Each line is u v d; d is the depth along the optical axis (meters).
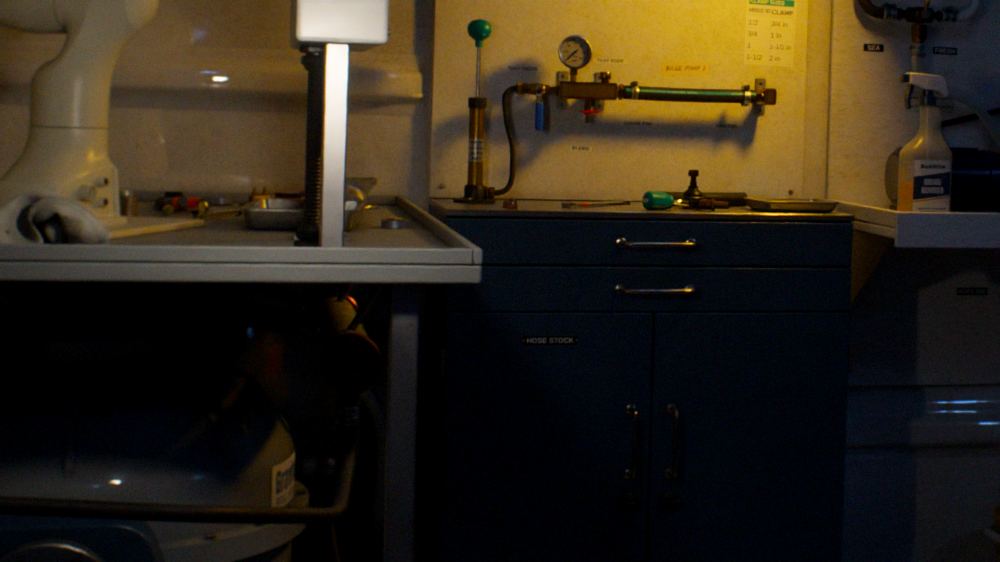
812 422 3.153
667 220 3.081
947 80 3.549
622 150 3.371
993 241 3.158
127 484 2.302
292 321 2.518
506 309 2.998
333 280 2.072
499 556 3.003
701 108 3.412
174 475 2.344
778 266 3.438
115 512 2.023
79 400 2.350
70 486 2.273
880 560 3.552
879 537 3.551
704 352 3.095
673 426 3.083
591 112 3.263
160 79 3.118
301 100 3.217
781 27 3.452
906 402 3.561
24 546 2.065
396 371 2.146
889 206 3.521
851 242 3.166
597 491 3.048
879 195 3.514
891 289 3.525
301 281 2.063
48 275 1.985
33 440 2.296
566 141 3.341
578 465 3.038
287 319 2.516
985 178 3.397
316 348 3.240
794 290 3.138
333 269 2.072
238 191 3.197
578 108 3.346
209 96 3.169
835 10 3.481
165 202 2.864
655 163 3.389
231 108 3.188
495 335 2.994
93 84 2.433
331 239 2.105
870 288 3.513
